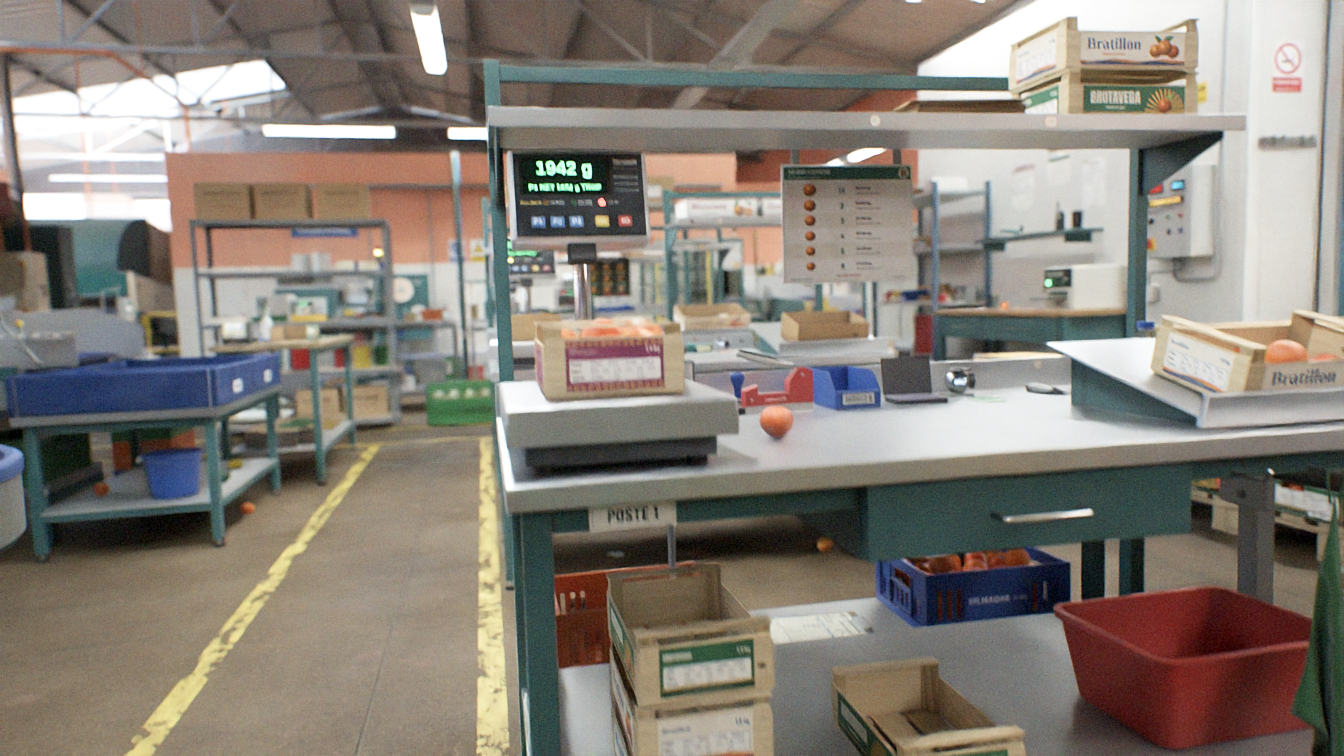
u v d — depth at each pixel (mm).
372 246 11440
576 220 1589
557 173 1597
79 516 3867
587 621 2041
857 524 1300
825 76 1930
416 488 5130
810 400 1818
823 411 1797
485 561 3621
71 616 3148
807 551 3615
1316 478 1802
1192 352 1525
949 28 12658
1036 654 1926
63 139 20329
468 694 2392
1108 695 1632
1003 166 6354
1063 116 1758
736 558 3548
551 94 19337
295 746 2147
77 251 13307
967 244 6863
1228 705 1526
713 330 5145
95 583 3524
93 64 16082
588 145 1791
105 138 20946
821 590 3134
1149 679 1517
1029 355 3096
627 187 1621
